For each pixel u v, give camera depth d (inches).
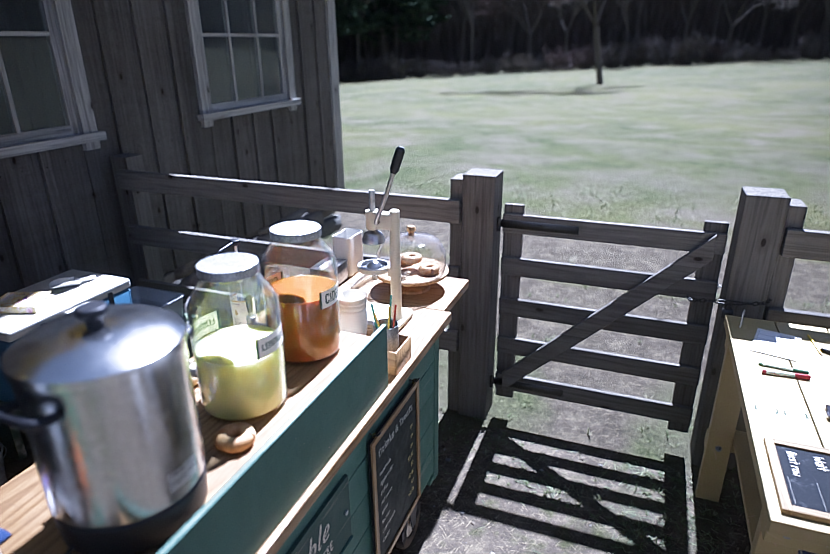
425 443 85.05
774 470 57.92
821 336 84.87
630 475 103.91
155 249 142.07
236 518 41.72
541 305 109.03
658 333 102.99
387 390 65.40
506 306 111.66
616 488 101.17
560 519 94.74
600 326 105.44
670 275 97.91
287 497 48.13
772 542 55.61
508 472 105.07
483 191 102.67
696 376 103.28
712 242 93.76
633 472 104.72
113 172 133.35
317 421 51.32
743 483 84.09
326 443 53.52
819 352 80.25
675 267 97.16
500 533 92.14
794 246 87.98
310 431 50.36
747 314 94.18
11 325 93.67
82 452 33.18
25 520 48.02
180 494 37.49
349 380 56.39
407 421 74.12
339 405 55.04
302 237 55.08
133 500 35.22
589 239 101.50
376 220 74.22
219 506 39.67
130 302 113.02
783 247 88.67
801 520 52.65
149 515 36.11
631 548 89.27
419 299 88.23
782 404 69.25
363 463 64.19
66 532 36.16
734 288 93.49
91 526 35.16
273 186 117.52
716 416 92.81
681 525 93.42
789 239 87.88
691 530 92.46
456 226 107.90
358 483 63.60
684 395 106.28
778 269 91.13
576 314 107.19
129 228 135.84
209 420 50.53
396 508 74.25
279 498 46.95
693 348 102.68
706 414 102.48
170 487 36.67
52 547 37.97
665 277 98.32
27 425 30.76
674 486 101.53
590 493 100.10
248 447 46.59
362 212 112.34
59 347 33.29
